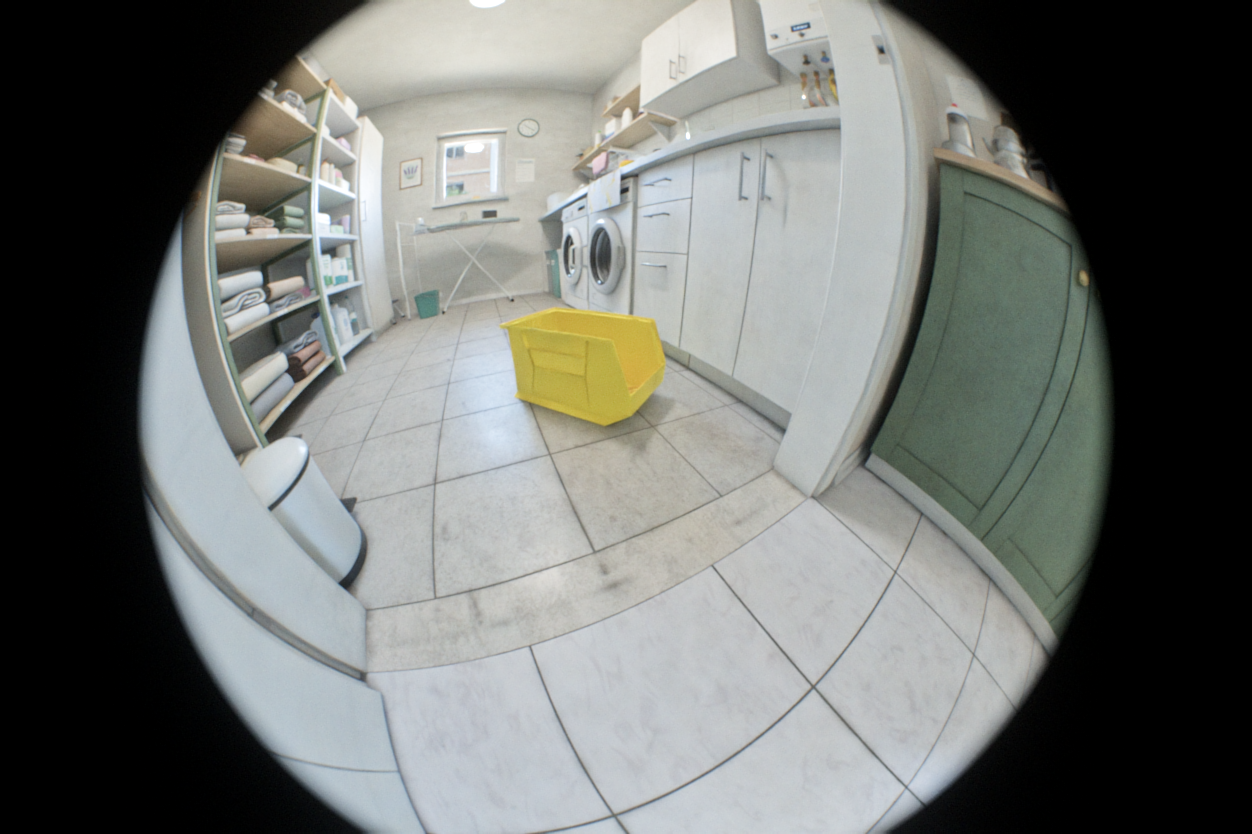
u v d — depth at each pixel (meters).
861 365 0.407
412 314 2.508
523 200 2.475
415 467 0.609
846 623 0.312
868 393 0.418
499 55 0.966
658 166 0.883
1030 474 0.158
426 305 2.157
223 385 0.264
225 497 0.080
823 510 0.536
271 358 0.558
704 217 0.790
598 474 0.638
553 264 2.567
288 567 0.155
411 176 1.722
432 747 0.143
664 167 0.857
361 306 1.520
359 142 0.792
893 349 0.449
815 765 0.124
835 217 0.431
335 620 0.200
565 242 1.962
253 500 0.128
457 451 0.676
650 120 1.275
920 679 0.162
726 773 0.153
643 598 0.397
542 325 0.955
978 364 0.284
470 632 0.317
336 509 0.330
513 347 0.824
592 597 0.395
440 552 0.428
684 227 0.889
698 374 1.136
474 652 0.291
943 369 0.371
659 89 0.928
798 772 0.124
